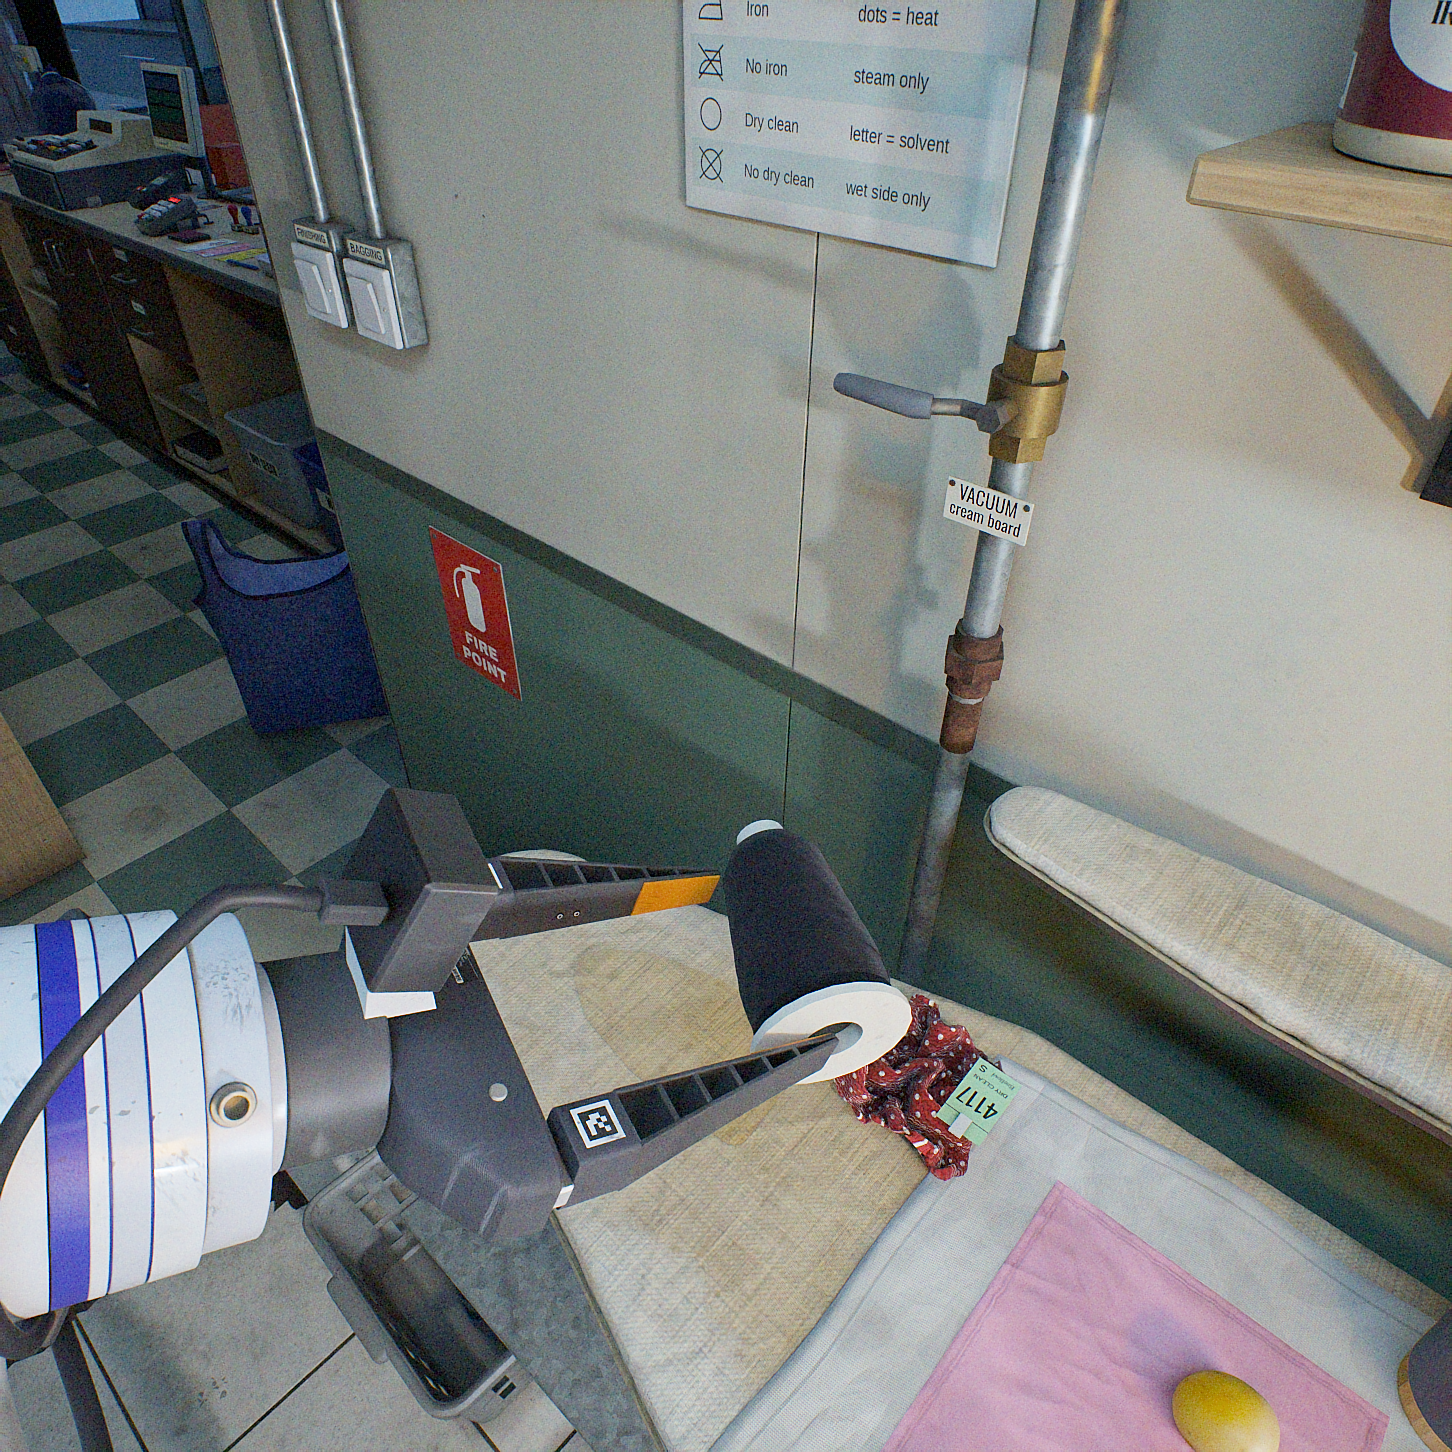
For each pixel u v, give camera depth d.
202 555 2.190
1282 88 0.486
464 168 0.944
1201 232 0.543
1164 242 0.558
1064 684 0.750
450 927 0.264
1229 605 0.632
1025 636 0.754
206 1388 1.343
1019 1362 0.575
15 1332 0.220
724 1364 0.577
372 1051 0.282
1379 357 0.513
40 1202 0.217
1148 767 0.733
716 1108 0.328
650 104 0.759
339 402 1.355
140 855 2.141
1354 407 0.532
